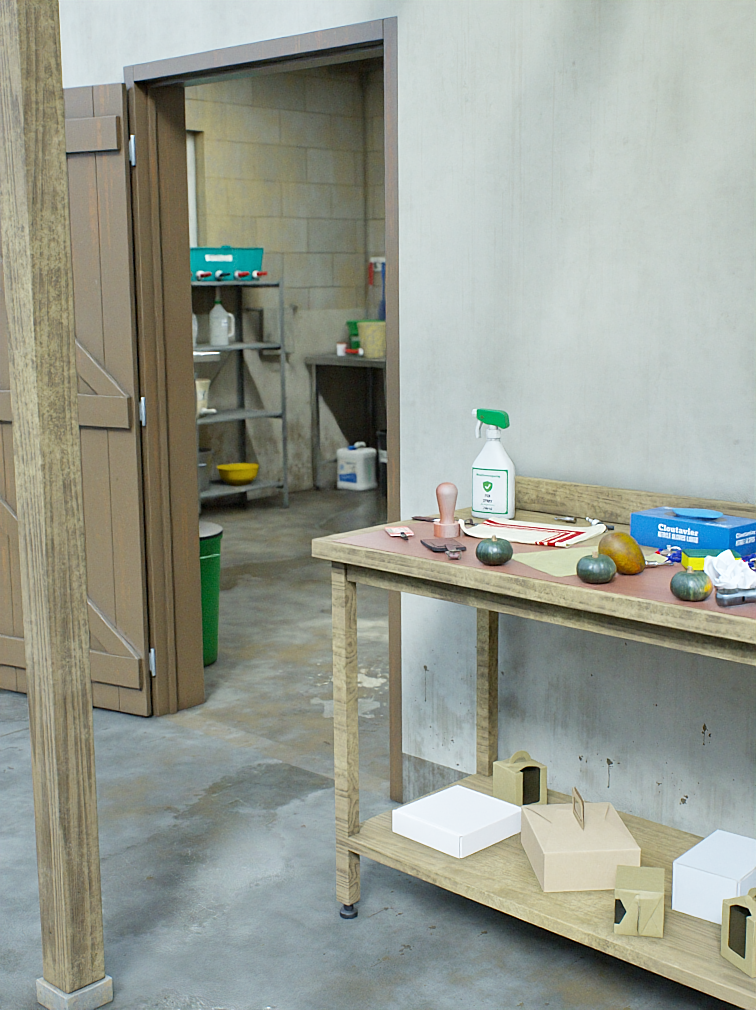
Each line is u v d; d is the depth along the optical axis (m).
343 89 8.970
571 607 2.471
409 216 3.435
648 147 2.936
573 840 2.782
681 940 2.552
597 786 3.259
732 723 2.979
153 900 3.174
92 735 2.638
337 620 2.960
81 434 4.410
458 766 3.568
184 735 4.305
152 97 4.177
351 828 3.037
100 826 3.602
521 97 3.149
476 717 3.388
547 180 3.129
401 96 3.401
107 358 4.306
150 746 4.208
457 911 3.104
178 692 4.535
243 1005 2.715
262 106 8.484
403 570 2.753
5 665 4.751
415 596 3.596
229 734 4.310
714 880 2.606
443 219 3.359
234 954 2.919
